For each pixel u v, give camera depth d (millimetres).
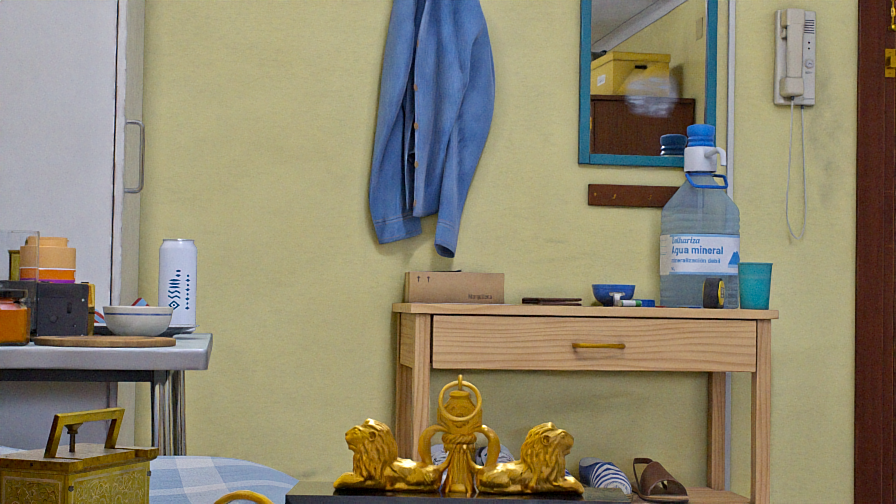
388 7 3217
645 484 3034
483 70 3143
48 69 2558
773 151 3354
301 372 3161
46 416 2540
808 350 3354
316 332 3169
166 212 3124
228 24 3158
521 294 3247
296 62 3180
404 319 3085
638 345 2948
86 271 2558
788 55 3302
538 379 3247
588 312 2926
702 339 2970
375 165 3102
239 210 3150
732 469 3315
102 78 2573
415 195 3033
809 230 3363
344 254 3184
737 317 2978
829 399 3359
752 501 3002
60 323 1968
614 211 3288
